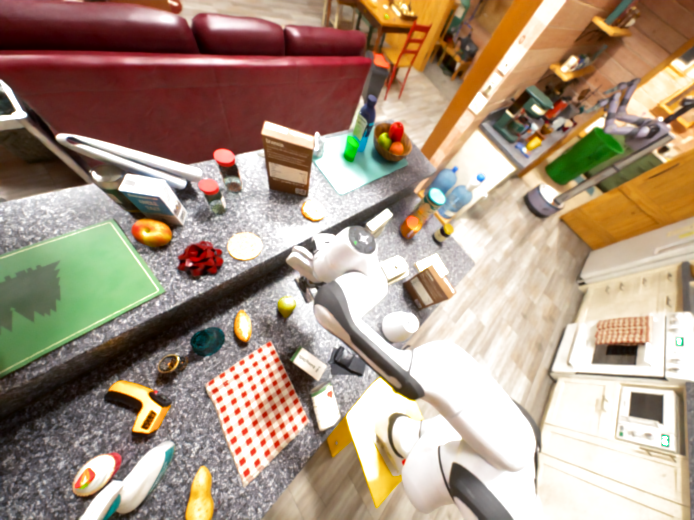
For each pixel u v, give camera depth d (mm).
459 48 4487
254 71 1519
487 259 2722
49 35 1029
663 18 2428
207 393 659
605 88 2881
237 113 1676
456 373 340
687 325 1784
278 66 1593
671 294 2156
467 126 2000
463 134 2083
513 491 335
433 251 1219
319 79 1872
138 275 558
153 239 564
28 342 458
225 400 659
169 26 1227
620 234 3330
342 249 406
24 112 1181
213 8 2939
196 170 633
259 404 682
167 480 572
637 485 1309
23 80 1009
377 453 871
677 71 3883
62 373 545
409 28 3188
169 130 1499
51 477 522
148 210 575
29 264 506
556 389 2078
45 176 1541
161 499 558
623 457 1444
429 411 1722
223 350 712
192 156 1732
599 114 2992
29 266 505
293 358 690
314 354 794
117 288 535
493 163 2228
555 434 1791
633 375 1731
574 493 1455
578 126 3176
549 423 1876
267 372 721
